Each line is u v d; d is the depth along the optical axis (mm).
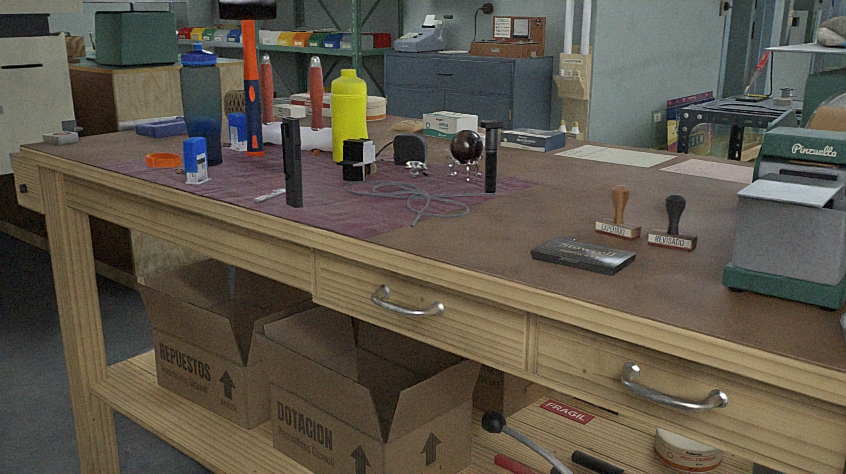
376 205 1260
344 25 4998
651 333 830
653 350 878
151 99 3132
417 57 4231
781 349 753
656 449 1620
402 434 1409
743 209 868
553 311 906
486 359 1051
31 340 2798
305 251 1252
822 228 824
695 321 817
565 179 1452
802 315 834
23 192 1830
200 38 5429
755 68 2996
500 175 1475
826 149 876
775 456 812
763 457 827
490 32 4291
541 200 1301
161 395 1859
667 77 4613
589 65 3930
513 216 1206
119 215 1626
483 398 1780
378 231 1120
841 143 866
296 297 1891
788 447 801
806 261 841
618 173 1504
